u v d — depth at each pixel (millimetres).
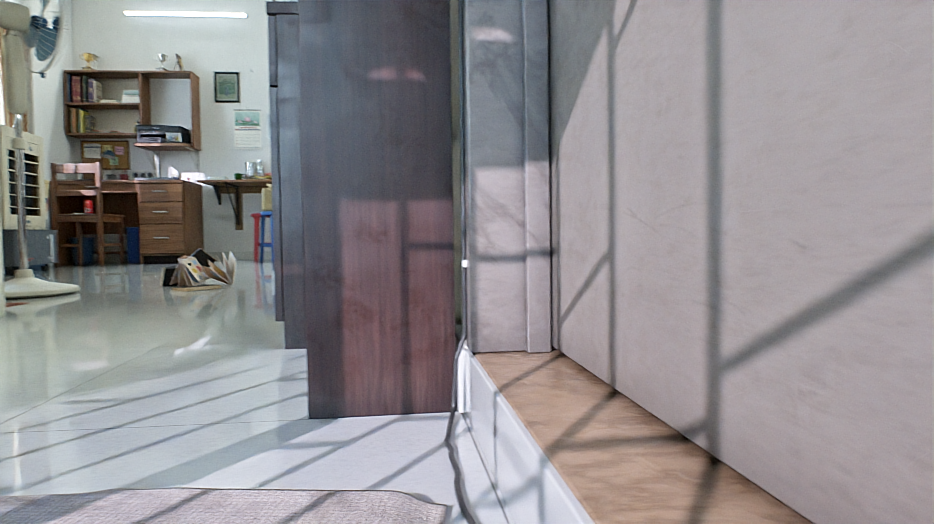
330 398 804
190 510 501
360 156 795
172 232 5496
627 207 519
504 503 544
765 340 331
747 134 344
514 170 759
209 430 759
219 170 6067
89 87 5678
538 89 746
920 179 231
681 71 419
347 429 758
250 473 620
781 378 318
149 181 5442
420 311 814
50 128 5433
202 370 1102
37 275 4054
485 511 529
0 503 513
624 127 522
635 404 529
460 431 745
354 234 799
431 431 746
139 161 5968
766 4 323
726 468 383
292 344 1296
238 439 725
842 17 269
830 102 278
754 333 341
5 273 4352
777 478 322
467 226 767
